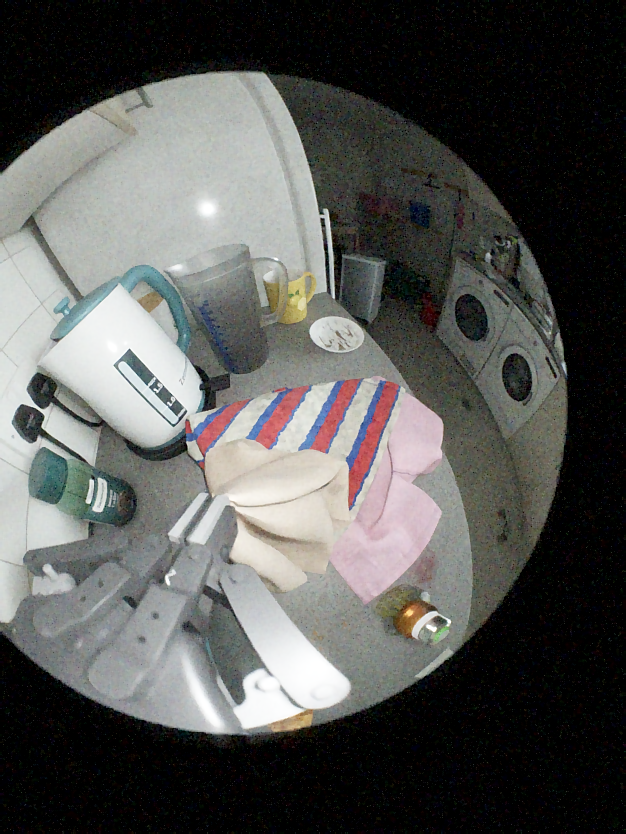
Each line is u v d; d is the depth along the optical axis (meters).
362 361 0.296
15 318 0.185
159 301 0.333
